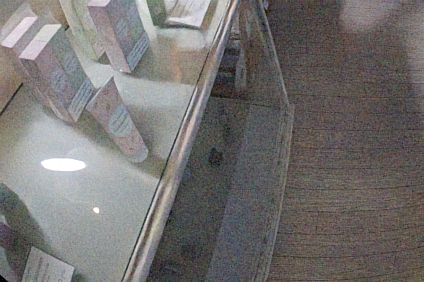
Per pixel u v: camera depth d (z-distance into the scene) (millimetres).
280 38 1850
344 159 1141
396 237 773
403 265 654
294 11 2062
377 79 1470
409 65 1502
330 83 1507
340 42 1750
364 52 1651
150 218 286
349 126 1274
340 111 1353
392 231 802
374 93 1399
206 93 445
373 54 1625
